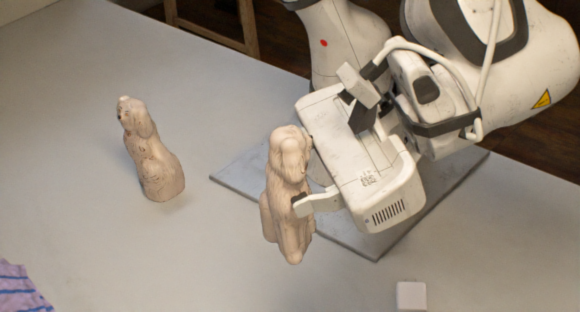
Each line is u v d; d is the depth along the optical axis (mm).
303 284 1124
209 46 1640
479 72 856
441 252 1165
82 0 1815
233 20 3698
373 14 1188
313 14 1119
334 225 1202
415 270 1139
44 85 1543
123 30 1702
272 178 872
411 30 958
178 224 1227
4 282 1081
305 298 1104
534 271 1131
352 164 850
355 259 1159
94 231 1220
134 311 1094
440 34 865
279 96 1491
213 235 1206
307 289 1117
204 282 1132
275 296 1108
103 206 1265
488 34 838
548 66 855
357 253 1165
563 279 1118
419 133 855
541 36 858
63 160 1359
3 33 1707
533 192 1262
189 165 1339
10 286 1080
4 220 1246
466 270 1136
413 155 1312
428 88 832
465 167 1300
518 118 876
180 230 1217
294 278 1133
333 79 1178
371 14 1183
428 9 859
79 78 1559
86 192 1292
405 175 808
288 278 1134
